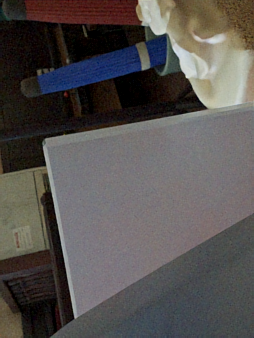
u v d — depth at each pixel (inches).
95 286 5.53
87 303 5.54
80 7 46.58
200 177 5.62
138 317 2.32
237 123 5.63
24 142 125.99
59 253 48.27
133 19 48.47
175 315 2.06
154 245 5.61
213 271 2.08
